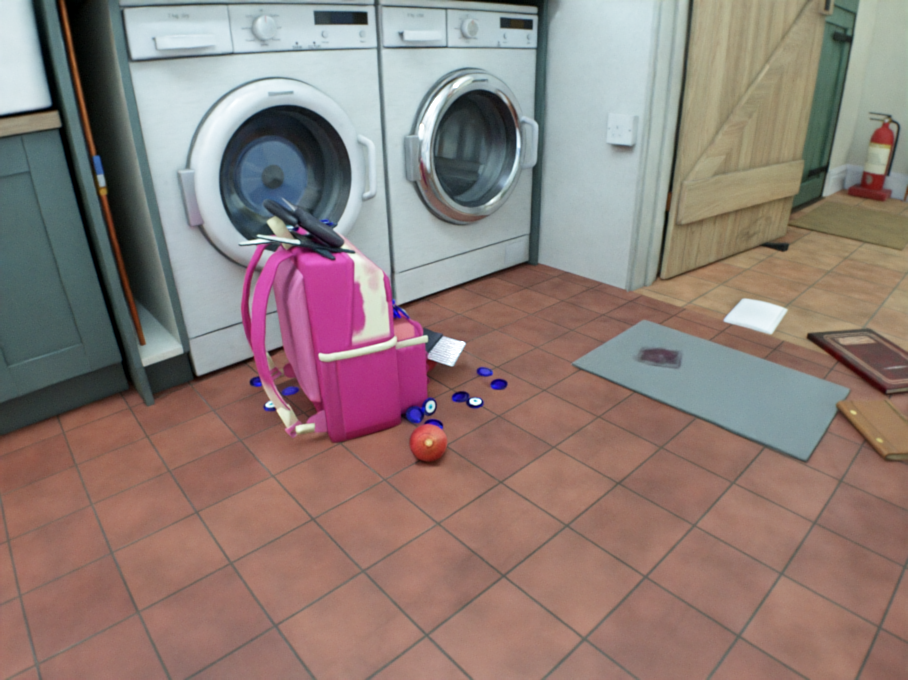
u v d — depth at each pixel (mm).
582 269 1931
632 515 928
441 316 1663
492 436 1137
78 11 1129
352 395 1080
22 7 860
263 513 950
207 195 1169
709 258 2005
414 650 718
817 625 715
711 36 1563
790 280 1885
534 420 1183
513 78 1698
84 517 934
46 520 924
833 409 1167
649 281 1840
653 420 1170
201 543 887
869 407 1140
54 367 1139
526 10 1634
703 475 1010
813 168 2887
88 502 969
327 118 1298
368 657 709
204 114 1148
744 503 940
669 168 1714
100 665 684
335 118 1306
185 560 854
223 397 1287
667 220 1886
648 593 786
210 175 1157
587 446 1099
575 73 1693
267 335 1438
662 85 1539
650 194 1686
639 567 830
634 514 930
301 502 974
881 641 681
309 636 737
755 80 1770
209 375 1379
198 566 844
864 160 3201
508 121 1709
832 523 883
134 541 887
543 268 2016
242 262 1291
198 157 1139
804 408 1175
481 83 1562
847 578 781
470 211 1706
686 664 683
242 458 1085
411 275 1699
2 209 985
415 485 1011
